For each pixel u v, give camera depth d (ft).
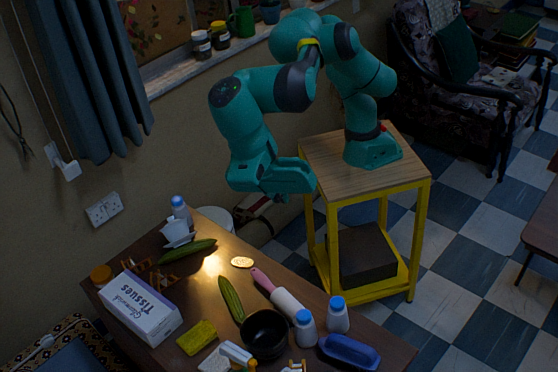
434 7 8.698
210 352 4.121
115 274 4.918
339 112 9.698
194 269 4.856
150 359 4.262
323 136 6.307
